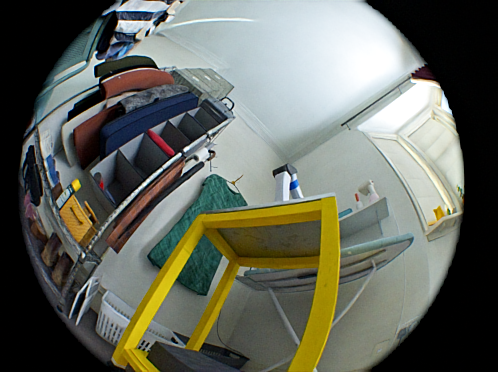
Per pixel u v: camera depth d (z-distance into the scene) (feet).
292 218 1.260
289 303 2.681
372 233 2.320
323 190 4.863
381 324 0.707
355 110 5.693
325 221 0.987
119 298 1.696
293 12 3.275
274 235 1.663
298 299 2.613
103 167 1.784
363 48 3.108
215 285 3.383
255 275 2.681
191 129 3.545
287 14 3.505
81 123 1.403
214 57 6.414
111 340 0.607
